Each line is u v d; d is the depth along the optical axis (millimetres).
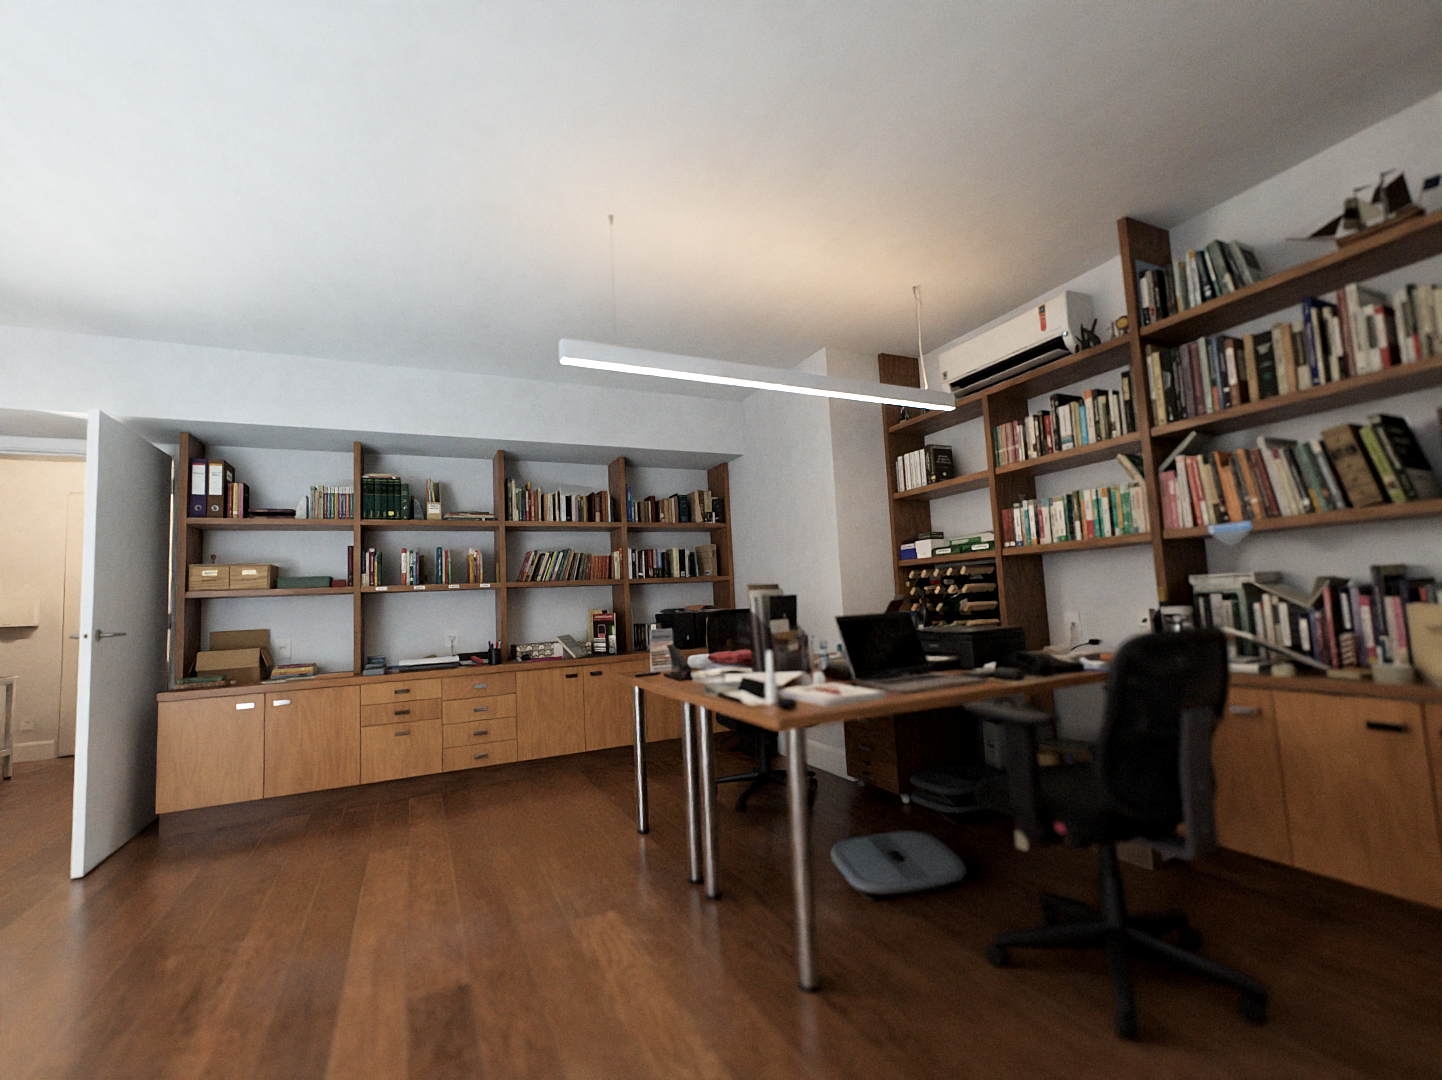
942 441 3933
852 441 3865
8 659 5339
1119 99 1991
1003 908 2097
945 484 3530
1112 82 1922
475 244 2606
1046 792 1722
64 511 5582
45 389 3138
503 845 2880
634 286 3011
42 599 5465
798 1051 1482
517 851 2799
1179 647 1526
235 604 3850
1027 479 3325
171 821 3244
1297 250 2353
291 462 4046
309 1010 1728
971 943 1899
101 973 1966
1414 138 2077
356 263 2703
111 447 3022
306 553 4032
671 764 4186
